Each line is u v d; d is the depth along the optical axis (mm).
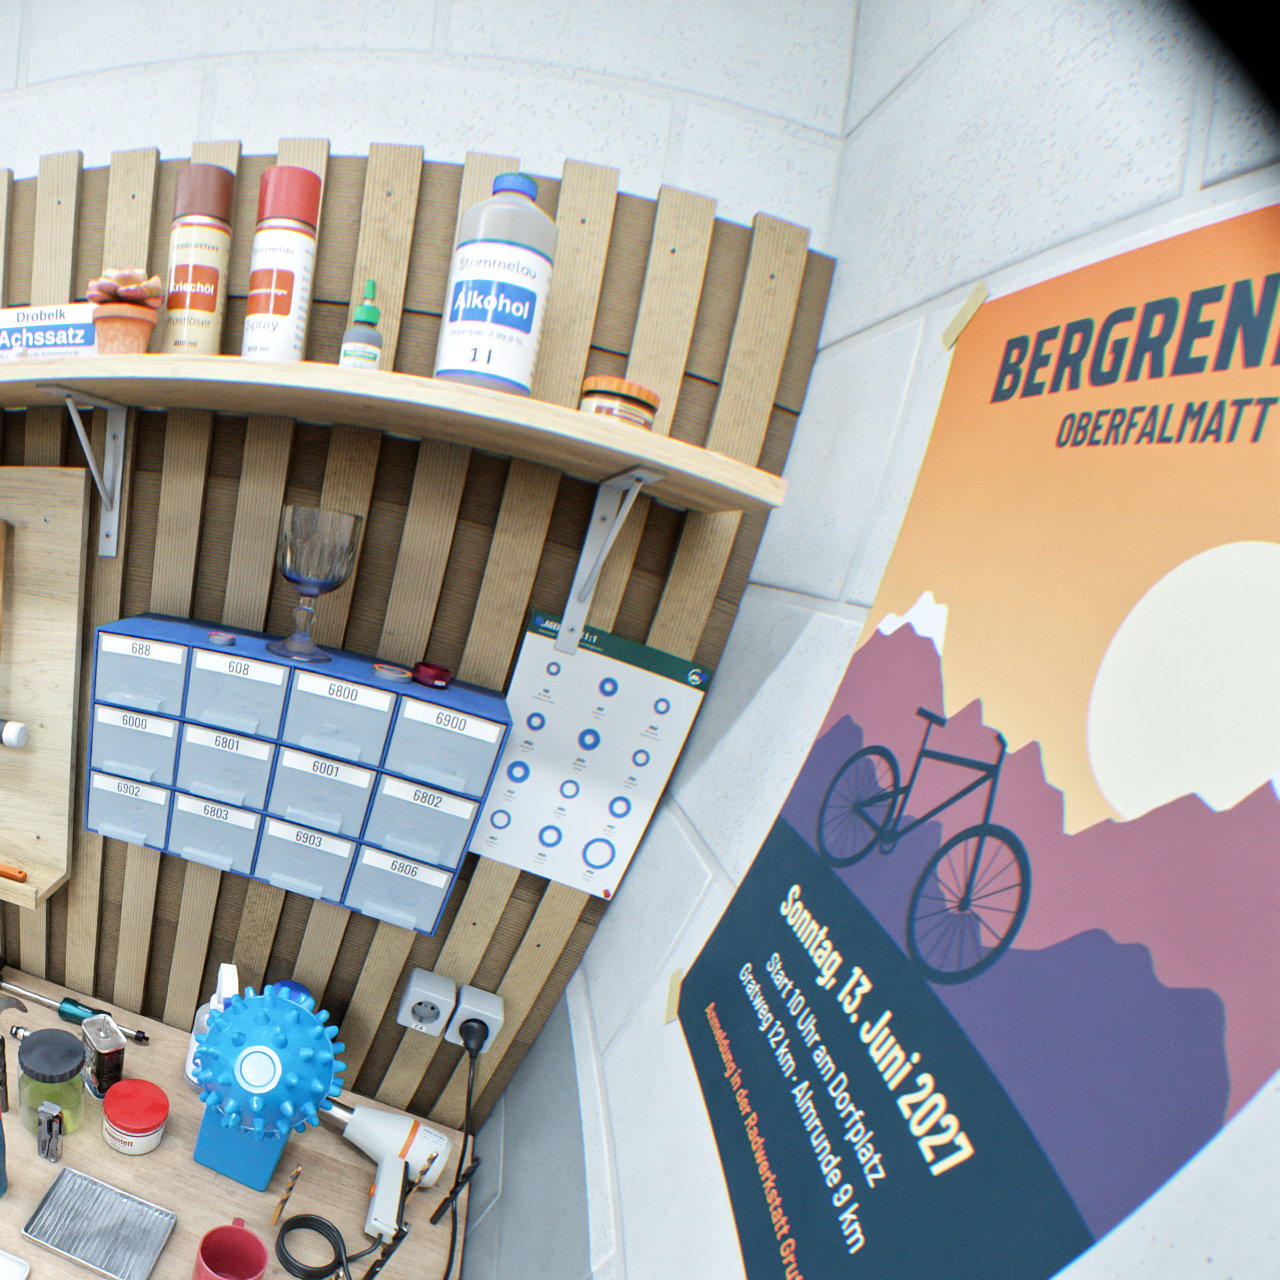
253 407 564
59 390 542
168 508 705
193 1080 1040
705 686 549
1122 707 109
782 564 416
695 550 485
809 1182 279
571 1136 658
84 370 487
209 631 715
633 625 567
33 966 1240
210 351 501
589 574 530
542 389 470
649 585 536
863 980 276
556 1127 710
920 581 239
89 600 813
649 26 212
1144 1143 91
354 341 434
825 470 337
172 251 446
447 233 421
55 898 1151
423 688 611
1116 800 116
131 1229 844
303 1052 743
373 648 715
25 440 716
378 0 295
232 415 627
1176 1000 86
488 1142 951
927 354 192
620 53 244
